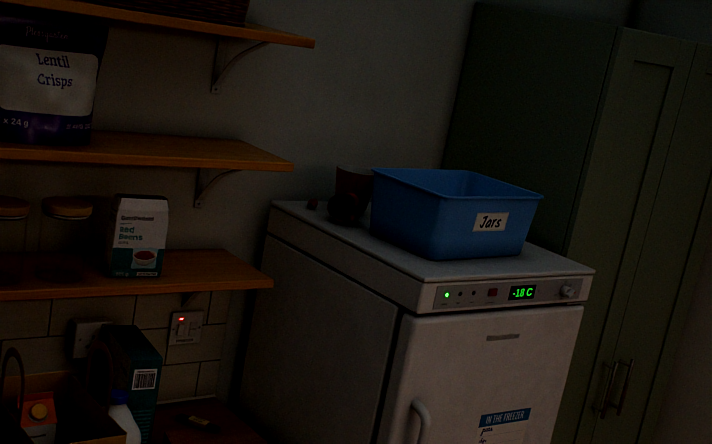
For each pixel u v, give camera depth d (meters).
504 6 2.706
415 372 1.986
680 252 2.725
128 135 2.078
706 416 2.858
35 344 2.127
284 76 2.326
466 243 2.105
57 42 1.825
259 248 2.433
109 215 1.998
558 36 2.413
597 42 2.321
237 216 2.363
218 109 2.241
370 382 2.055
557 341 2.259
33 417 1.765
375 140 2.562
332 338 2.158
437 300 1.963
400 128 2.604
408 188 2.081
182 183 2.241
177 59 2.140
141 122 2.132
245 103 2.281
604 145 2.354
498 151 2.569
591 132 2.340
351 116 2.488
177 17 1.864
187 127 2.206
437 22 2.572
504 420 2.223
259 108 2.309
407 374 1.975
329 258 2.165
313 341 2.214
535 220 2.471
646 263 2.622
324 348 2.181
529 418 2.282
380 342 2.029
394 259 2.015
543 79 2.450
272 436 2.346
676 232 2.681
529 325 2.175
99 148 1.884
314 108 2.409
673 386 2.942
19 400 1.770
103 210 2.139
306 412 2.236
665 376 2.863
